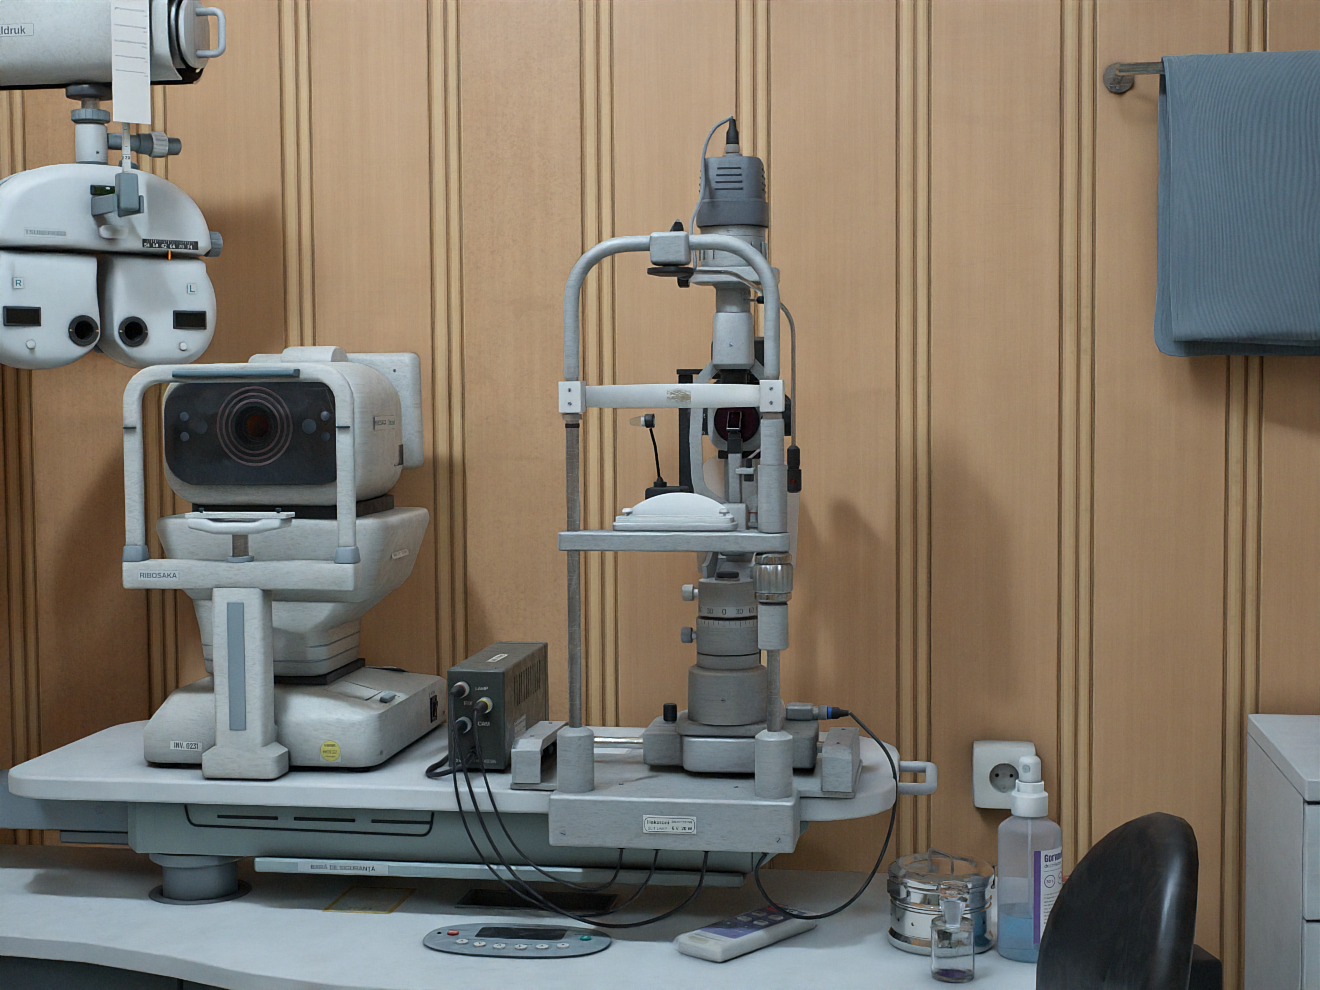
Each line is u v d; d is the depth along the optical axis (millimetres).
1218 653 2491
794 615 2574
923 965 1987
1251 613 2481
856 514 2553
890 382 2536
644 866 2146
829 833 2584
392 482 2374
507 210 2603
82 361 2711
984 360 2515
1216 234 2346
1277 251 2326
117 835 2364
